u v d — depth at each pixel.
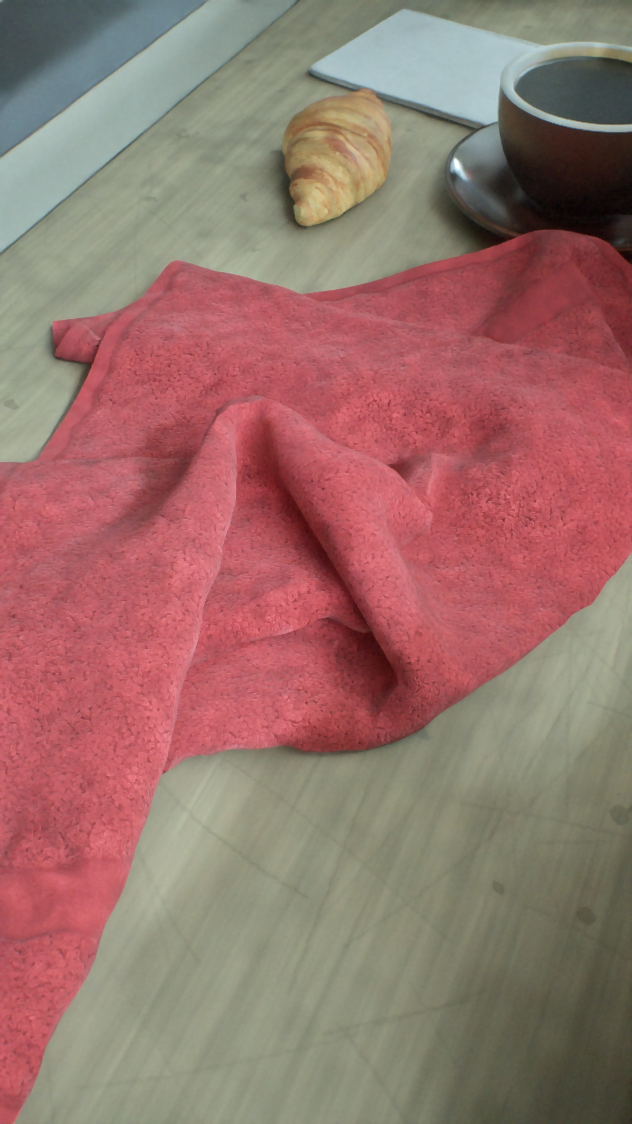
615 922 0.333
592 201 0.562
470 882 0.342
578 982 0.321
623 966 0.324
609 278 0.537
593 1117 0.296
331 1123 0.295
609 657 0.401
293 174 0.605
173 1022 0.313
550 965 0.324
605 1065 0.305
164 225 0.602
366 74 0.717
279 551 0.411
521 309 0.509
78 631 0.369
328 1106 0.298
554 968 0.324
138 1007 0.316
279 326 0.512
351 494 0.387
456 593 0.410
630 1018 0.314
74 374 0.514
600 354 0.491
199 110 0.694
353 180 0.596
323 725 0.365
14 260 0.579
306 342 0.503
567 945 0.328
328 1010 0.316
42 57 0.536
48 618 0.376
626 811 0.359
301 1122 0.296
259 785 0.365
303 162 0.601
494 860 0.347
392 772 0.369
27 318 0.544
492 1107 0.298
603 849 0.350
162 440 0.476
